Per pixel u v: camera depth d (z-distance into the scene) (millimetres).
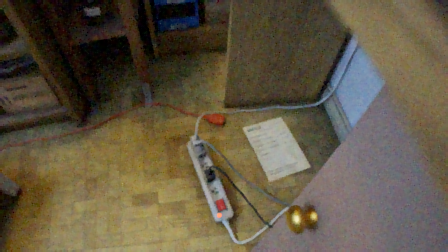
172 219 772
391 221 157
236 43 683
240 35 660
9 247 736
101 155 866
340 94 828
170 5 901
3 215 781
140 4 1043
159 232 756
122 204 793
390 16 74
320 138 880
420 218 131
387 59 81
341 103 832
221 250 732
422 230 130
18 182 831
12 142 902
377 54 85
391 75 81
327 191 247
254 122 909
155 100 958
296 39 683
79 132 908
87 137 898
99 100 963
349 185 207
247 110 925
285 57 743
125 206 791
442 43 59
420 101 70
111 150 873
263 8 588
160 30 946
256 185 811
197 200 795
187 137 887
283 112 927
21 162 864
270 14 605
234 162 845
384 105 151
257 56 732
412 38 68
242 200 792
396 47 75
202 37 999
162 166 844
